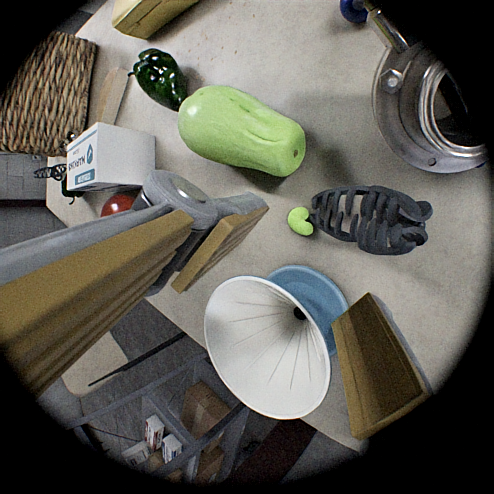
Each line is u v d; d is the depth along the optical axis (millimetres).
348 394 67
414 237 164
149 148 392
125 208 380
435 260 164
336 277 216
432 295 166
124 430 2592
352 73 195
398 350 63
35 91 506
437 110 156
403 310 180
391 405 51
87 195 634
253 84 265
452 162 135
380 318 81
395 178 181
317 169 223
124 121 474
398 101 126
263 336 221
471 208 146
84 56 560
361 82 191
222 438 1261
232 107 204
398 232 105
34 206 2794
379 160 188
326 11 203
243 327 218
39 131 538
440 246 162
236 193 289
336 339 95
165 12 336
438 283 163
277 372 194
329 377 135
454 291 155
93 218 609
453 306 155
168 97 311
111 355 704
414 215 97
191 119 220
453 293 156
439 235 162
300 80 228
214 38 301
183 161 352
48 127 549
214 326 208
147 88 320
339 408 214
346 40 195
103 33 567
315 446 984
